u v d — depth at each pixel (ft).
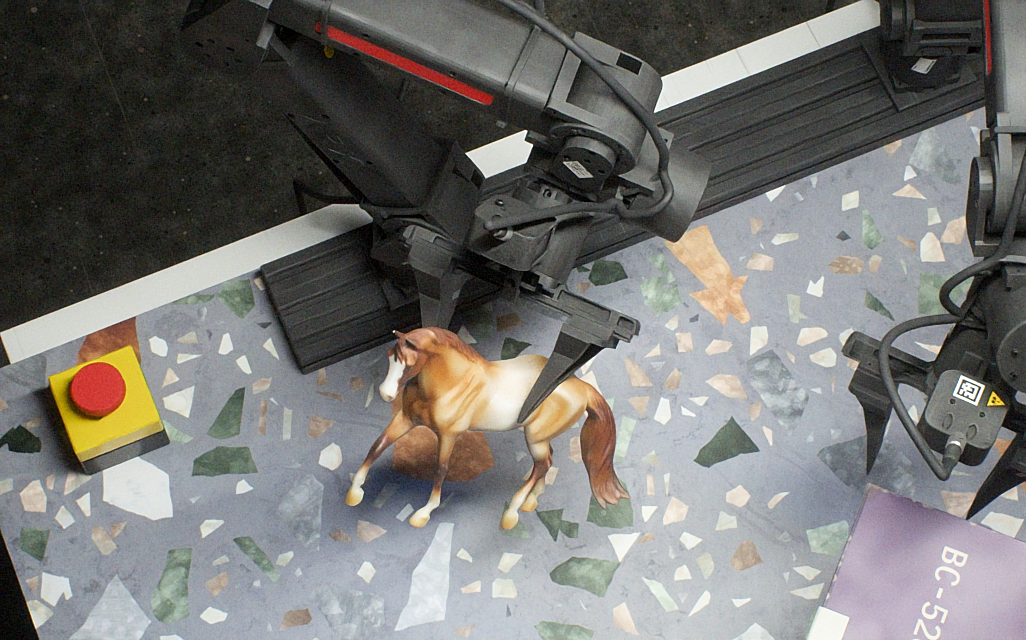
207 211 9.156
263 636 5.846
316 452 6.033
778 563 5.892
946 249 6.219
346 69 5.337
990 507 5.938
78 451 5.862
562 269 5.236
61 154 9.267
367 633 5.844
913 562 5.170
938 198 6.278
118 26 9.489
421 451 6.028
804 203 6.281
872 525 5.206
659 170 5.126
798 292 6.180
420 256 5.270
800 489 5.967
